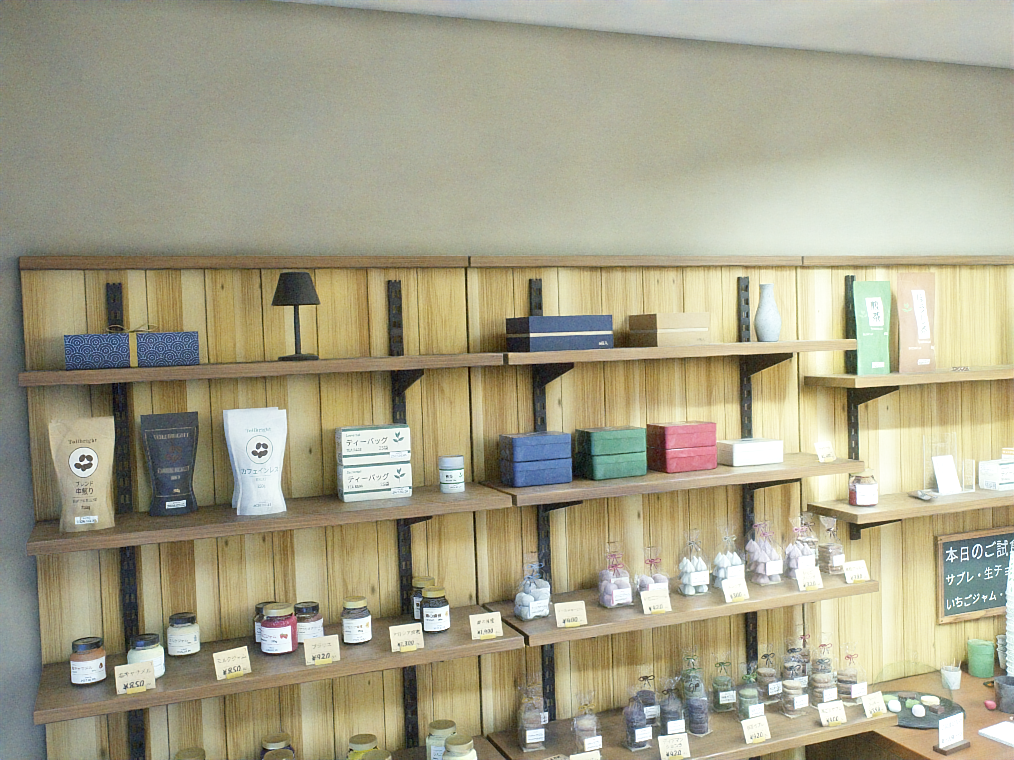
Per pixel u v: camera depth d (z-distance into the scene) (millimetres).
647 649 2371
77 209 1906
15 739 1891
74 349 1719
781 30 2353
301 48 2055
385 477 1979
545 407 2242
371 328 2101
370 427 1966
